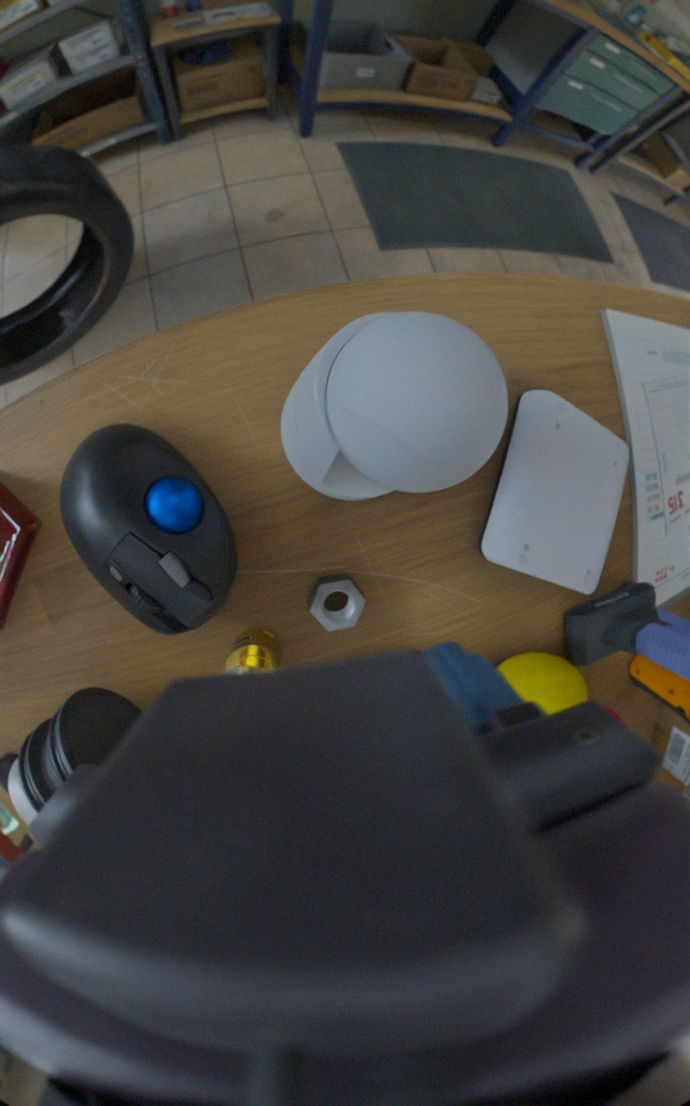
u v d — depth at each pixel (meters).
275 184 0.852
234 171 0.816
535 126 0.748
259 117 0.769
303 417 0.142
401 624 0.246
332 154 0.852
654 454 0.258
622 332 0.235
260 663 0.197
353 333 0.120
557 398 0.213
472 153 0.909
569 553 0.229
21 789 0.145
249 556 0.223
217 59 0.448
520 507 0.219
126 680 0.221
